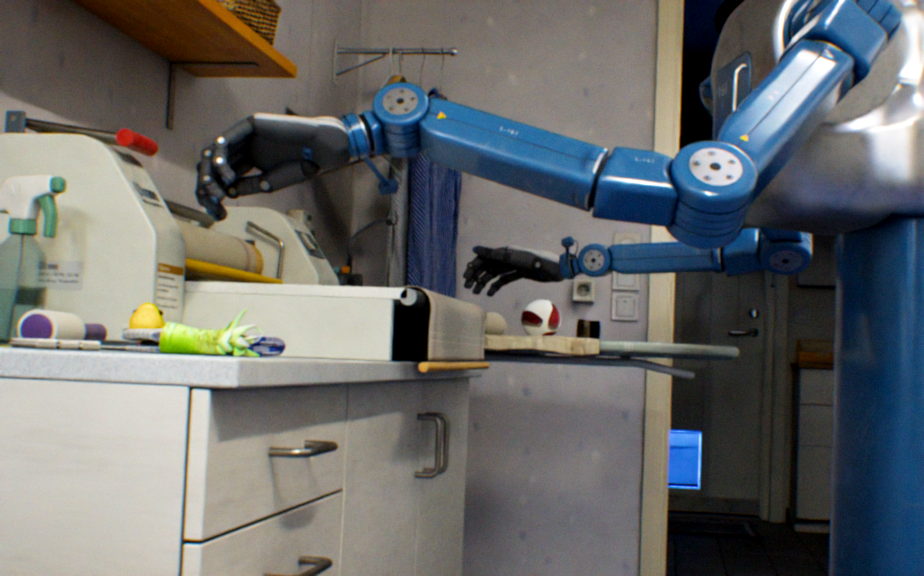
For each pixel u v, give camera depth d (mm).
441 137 1686
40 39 1975
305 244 2521
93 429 1141
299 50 3325
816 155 1997
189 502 1125
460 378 2490
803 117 1724
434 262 3483
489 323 2907
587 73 3845
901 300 2053
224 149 1654
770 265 2748
